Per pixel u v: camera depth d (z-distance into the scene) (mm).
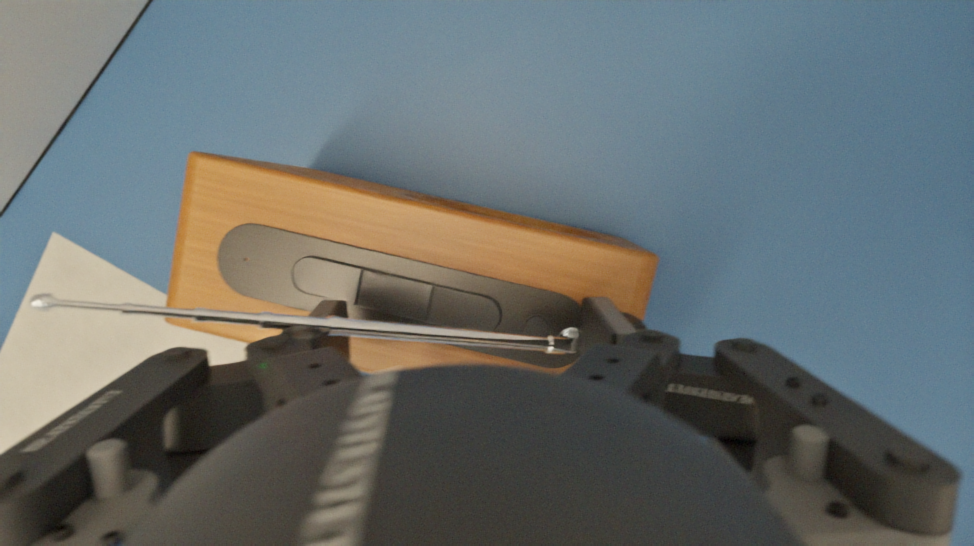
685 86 278
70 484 90
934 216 273
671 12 275
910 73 268
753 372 122
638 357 116
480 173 292
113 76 305
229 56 298
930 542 86
